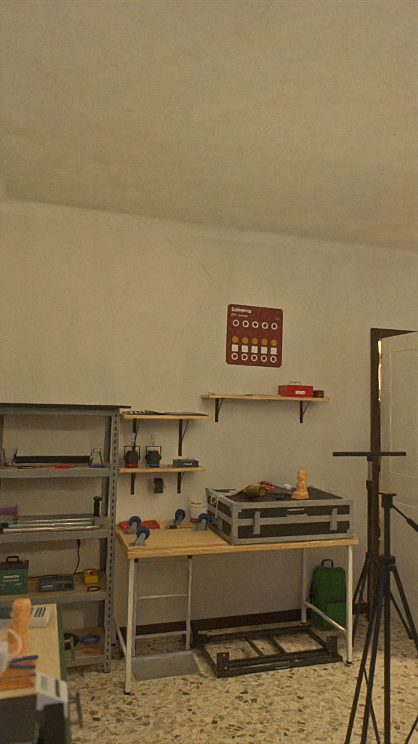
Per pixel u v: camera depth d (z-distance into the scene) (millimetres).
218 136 2472
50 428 3348
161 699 2712
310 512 3098
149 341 3573
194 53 1892
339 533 3145
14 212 3363
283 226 3684
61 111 2290
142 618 3446
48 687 1357
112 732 2431
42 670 1576
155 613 3473
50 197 3260
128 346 3528
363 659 2177
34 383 3337
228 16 1708
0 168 2864
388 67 1944
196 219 3586
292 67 1957
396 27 1739
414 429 3692
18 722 1172
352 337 4045
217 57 1910
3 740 1109
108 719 2530
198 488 3611
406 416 3779
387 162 2692
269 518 3019
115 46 1864
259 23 1736
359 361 4051
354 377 4029
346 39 1801
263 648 3310
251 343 3793
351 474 3970
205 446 3644
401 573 3757
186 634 3218
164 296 3624
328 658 3140
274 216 3495
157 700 2702
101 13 1708
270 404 3808
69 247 3453
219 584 3613
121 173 2895
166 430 3570
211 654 3214
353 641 3336
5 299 3316
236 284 3787
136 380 3530
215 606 3596
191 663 3088
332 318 4004
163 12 1697
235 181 2963
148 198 3239
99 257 3508
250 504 2990
